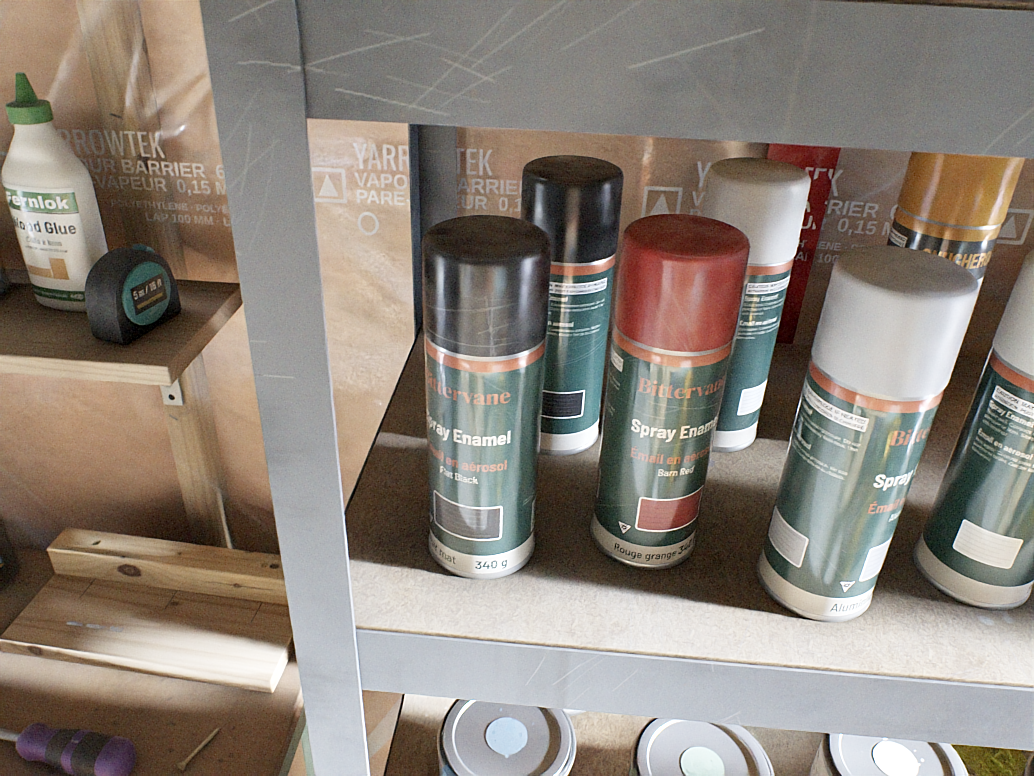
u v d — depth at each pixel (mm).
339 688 461
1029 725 430
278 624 865
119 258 672
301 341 347
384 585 467
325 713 474
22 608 896
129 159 752
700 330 403
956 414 647
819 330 401
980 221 501
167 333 704
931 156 500
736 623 449
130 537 919
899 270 374
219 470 970
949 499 460
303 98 295
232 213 320
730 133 290
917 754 621
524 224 412
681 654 430
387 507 527
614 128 293
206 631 854
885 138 286
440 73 288
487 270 375
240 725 779
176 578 892
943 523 466
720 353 418
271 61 289
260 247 327
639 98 287
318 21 283
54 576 914
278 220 320
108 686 812
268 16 282
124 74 712
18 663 832
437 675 451
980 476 436
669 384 419
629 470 454
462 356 401
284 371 356
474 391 408
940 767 612
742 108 285
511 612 452
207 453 933
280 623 867
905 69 274
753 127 288
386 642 441
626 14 273
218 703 799
